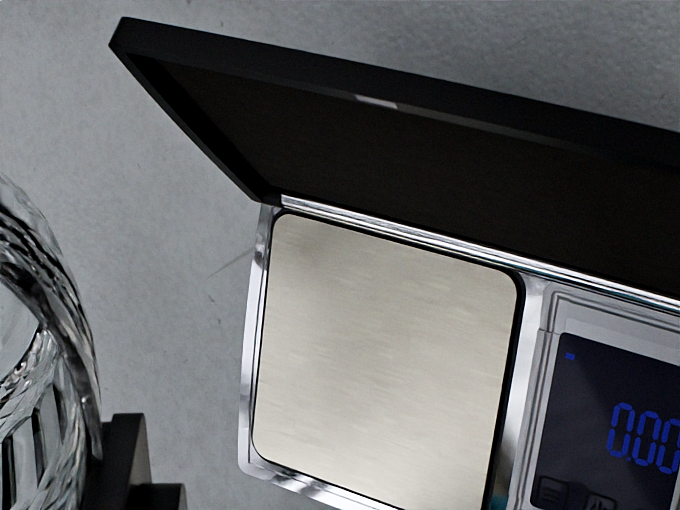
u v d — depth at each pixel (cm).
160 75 31.3
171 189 39.1
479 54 33.0
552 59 32.0
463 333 34.3
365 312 35.7
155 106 38.6
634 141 24.3
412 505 36.6
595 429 33.2
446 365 34.9
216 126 33.5
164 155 38.9
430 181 30.7
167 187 39.2
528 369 33.8
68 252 41.8
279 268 36.7
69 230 41.6
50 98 40.5
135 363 41.7
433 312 34.6
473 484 35.4
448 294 34.3
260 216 36.7
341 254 35.6
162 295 40.4
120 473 24.9
